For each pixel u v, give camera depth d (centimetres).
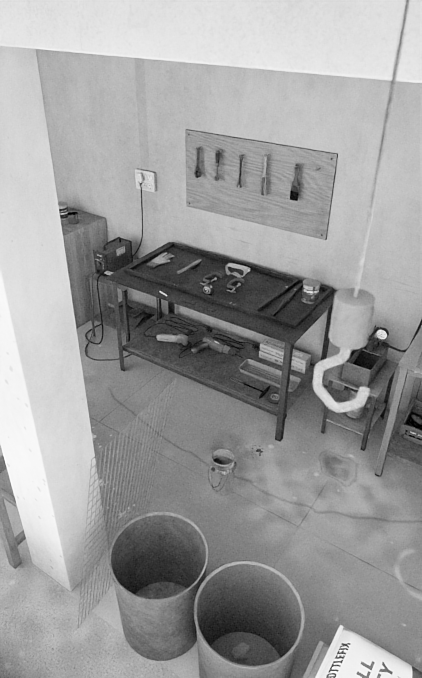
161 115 382.0
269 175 353.1
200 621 225.8
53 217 186.4
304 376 382.6
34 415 209.3
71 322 210.3
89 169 446.0
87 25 111.9
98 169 440.2
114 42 110.0
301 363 381.7
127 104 394.5
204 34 98.3
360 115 305.9
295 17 88.2
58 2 113.4
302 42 89.3
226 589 234.3
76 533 258.8
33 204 177.7
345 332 59.8
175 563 265.3
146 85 377.9
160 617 222.4
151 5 101.7
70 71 410.9
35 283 188.9
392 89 48.0
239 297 354.8
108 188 443.4
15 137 164.3
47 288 194.3
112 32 109.2
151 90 377.4
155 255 405.4
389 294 344.7
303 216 352.4
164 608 218.9
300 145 333.9
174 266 392.9
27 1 117.9
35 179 175.2
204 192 388.5
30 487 240.3
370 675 191.5
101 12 108.6
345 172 325.5
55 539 251.1
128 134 406.4
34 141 170.4
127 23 106.3
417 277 329.3
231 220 388.3
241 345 414.8
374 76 85.5
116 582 220.3
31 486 239.2
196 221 406.8
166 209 418.2
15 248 177.2
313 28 87.4
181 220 414.7
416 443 328.1
